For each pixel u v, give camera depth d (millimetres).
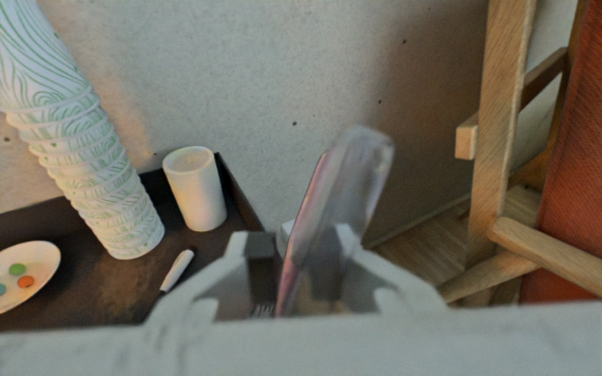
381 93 597
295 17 415
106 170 304
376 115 631
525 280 445
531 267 371
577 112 308
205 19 361
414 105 676
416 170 872
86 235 424
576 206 341
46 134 258
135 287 357
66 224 414
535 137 1213
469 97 772
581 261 338
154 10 331
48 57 235
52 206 389
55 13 293
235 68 417
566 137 328
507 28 315
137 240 378
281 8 398
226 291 72
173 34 354
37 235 403
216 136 468
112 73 348
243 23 386
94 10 306
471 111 822
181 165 375
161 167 453
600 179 313
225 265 74
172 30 351
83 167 290
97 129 287
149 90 379
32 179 374
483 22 620
